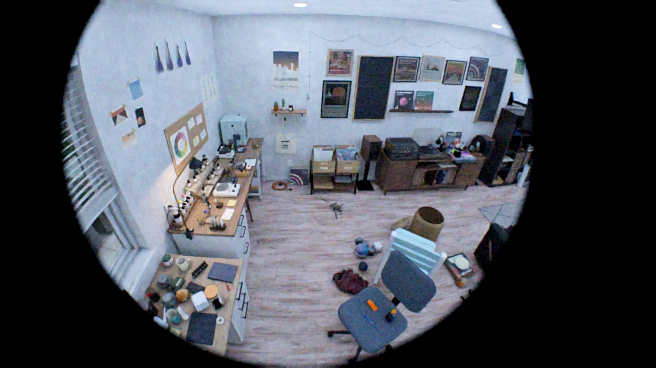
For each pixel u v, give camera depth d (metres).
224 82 3.059
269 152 3.563
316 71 3.011
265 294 2.010
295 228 2.831
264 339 1.607
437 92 3.151
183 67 2.035
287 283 2.128
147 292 1.297
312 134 3.431
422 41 2.835
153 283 1.376
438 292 1.920
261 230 2.792
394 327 1.315
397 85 3.106
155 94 1.601
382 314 1.426
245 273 2.110
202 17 2.408
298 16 2.707
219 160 2.763
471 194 3.359
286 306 1.903
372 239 2.647
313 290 2.057
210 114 2.759
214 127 2.902
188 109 2.164
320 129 3.395
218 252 1.822
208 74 2.669
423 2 1.537
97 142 1.076
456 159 3.113
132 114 1.343
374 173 3.700
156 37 1.567
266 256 2.431
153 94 1.575
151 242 1.483
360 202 3.297
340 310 1.485
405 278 1.386
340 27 2.768
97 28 0.969
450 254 2.344
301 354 1.485
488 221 2.754
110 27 1.078
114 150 1.178
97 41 0.990
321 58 2.937
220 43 2.831
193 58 2.242
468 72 2.992
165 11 1.654
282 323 1.751
